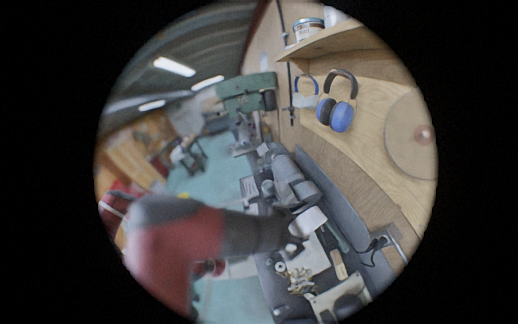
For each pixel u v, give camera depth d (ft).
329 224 1.410
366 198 0.876
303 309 0.544
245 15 1.079
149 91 2.904
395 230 0.421
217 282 2.369
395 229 0.427
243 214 0.465
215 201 5.572
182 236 0.224
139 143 5.771
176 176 8.238
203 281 2.321
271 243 0.431
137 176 4.431
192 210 0.300
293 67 1.308
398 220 0.428
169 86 4.711
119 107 1.297
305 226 0.680
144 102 2.814
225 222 0.357
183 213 0.268
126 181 3.683
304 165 2.386
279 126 3.308
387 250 0.470
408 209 0.320
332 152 1.360
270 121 4.143
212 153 9.912
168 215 0.226
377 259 0.550
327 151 1.471
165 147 8.611
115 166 2.657
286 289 0.845
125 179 3.561
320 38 0.328
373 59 0.273
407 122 0.235
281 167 1.619
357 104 0.647
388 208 0.565
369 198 0.829
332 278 0.800
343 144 1.034
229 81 1.700
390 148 0.397
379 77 0.322
